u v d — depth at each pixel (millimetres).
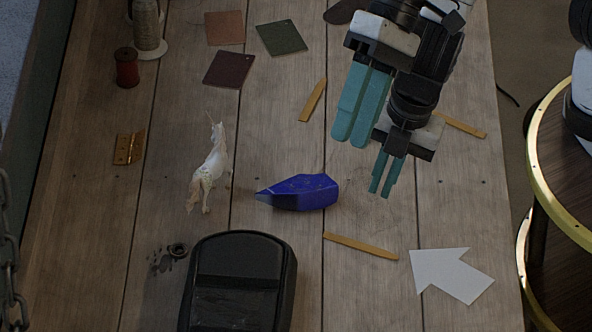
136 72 2737
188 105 2707
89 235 2457
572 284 2646
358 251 2428
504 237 2452
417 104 2210
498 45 4349
